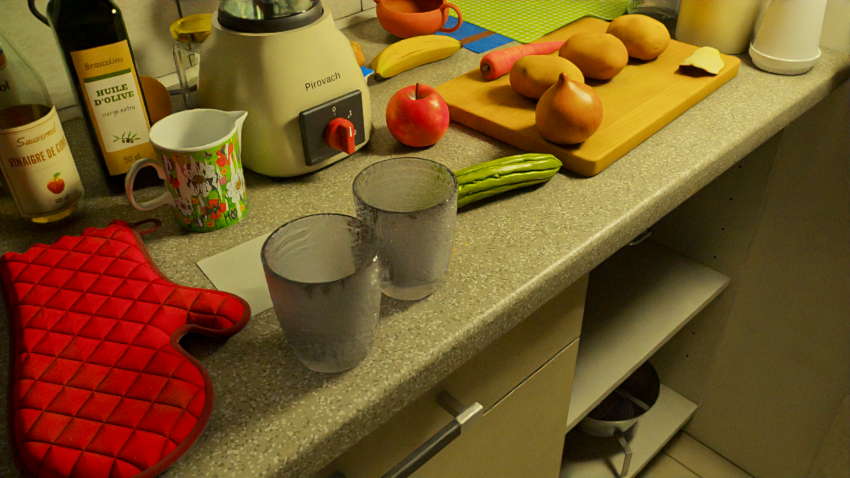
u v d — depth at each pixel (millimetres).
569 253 682
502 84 923
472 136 862
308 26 741
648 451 1440
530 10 1191
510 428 847
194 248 695
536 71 850
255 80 731
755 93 944
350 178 791
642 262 1369
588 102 765
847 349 1244
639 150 831
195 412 509
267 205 751
